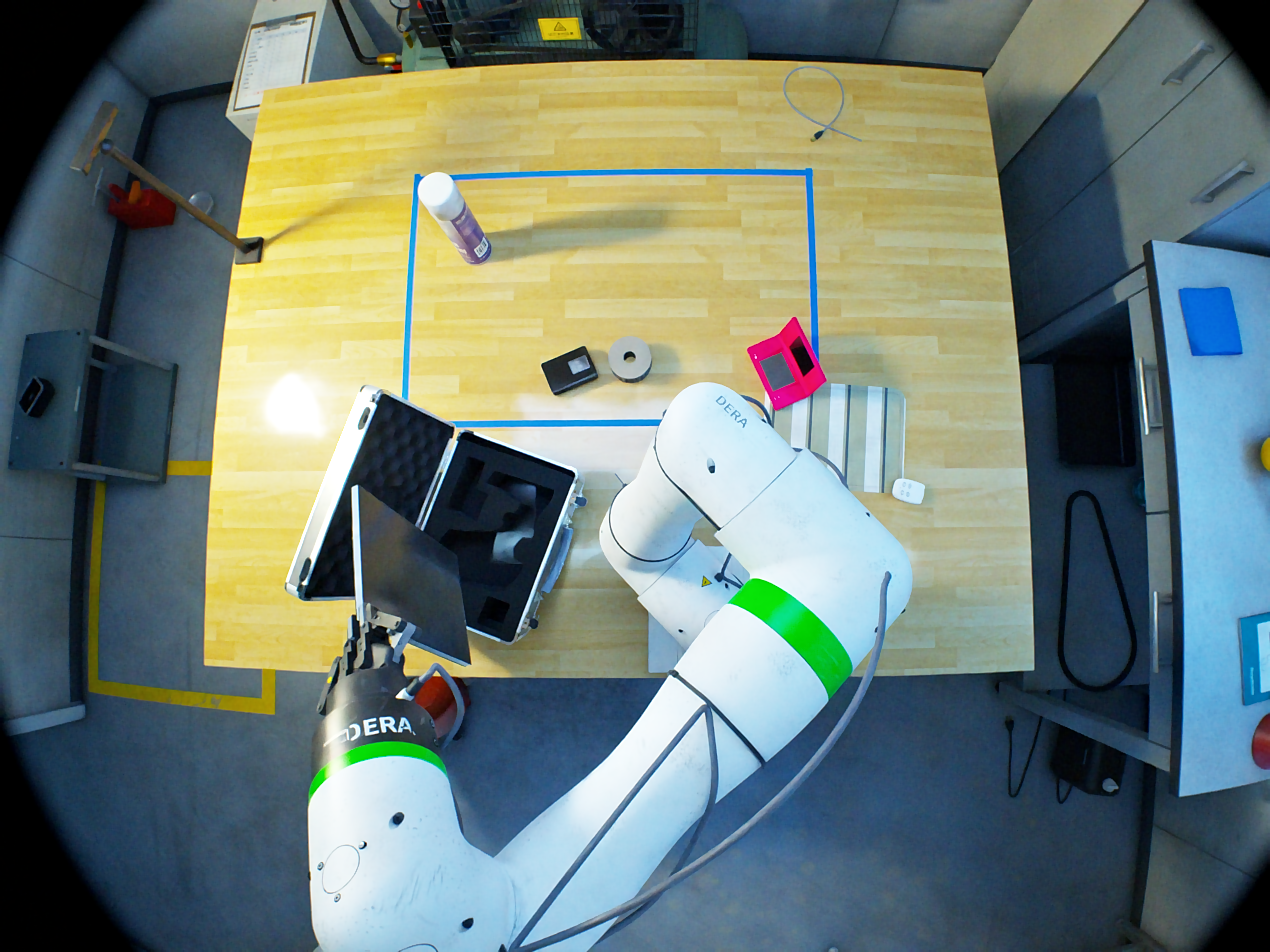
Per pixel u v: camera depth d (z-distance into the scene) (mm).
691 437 557
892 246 1241
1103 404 1839
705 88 1281
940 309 1226
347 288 1240
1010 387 1209
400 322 1231
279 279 1244
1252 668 1099
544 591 1101
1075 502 1811
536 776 1914
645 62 1289
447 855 380
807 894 1868
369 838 364
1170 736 1157
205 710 1937
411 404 963
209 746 1925
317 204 1261
